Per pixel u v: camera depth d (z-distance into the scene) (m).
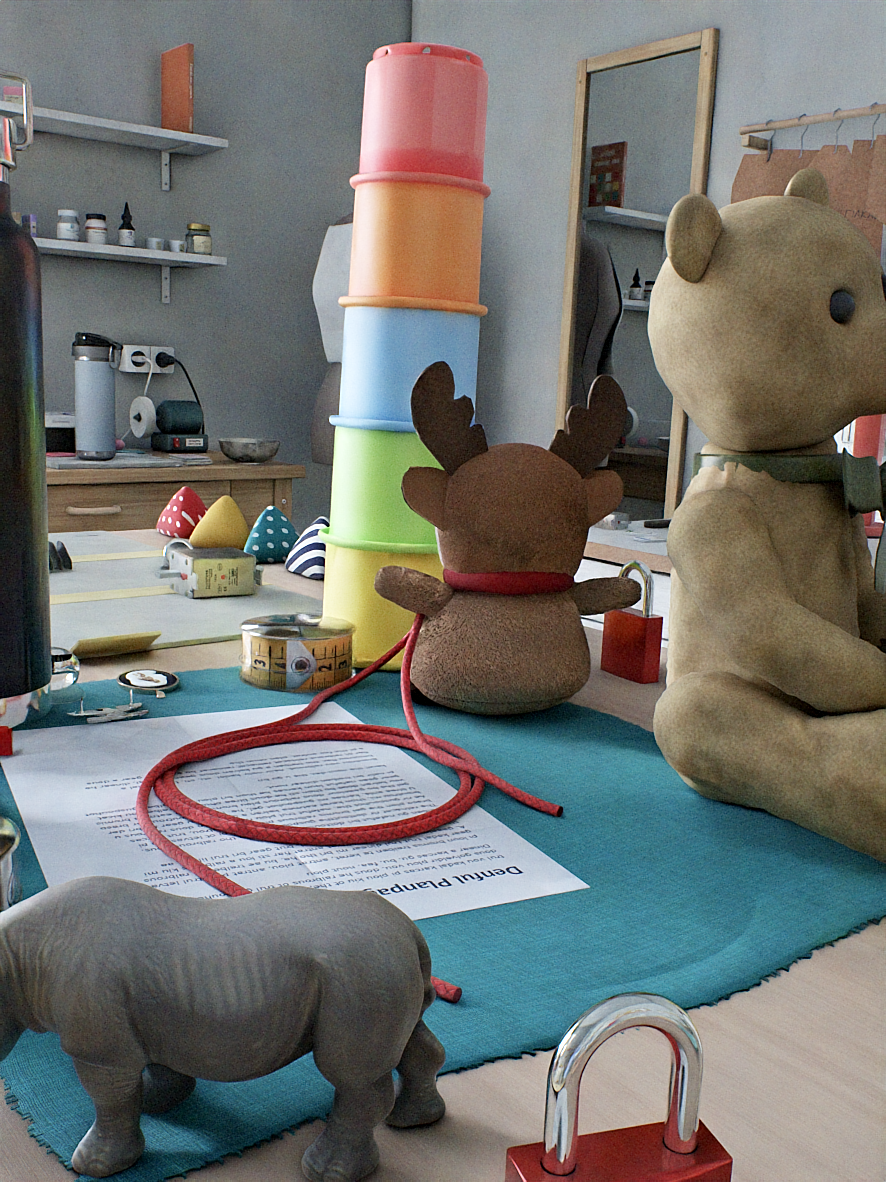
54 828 0.431
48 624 0.557
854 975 0.350
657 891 0.400
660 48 2.565
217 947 0.245
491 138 3.040
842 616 0.463
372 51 3.191
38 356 0.531
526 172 2.951
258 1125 0.268
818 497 0.455
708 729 0.438
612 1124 0.276
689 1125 0.205
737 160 2.460
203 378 3.048
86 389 2.381
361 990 0.241
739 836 0.452
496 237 3.057
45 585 0.551
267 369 3.159
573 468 0.588
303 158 3.117
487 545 0.565
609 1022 0.196
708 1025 0.320
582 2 2.758
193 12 2.864
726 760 0.435
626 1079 0.294
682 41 2.517
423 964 0.257
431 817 0.445
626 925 0.374
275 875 0.399
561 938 0.364
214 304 3.031
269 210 3.082
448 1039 0.306
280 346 3.172
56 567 0.931
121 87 2.787
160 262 2.853
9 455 0.518
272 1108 0.275
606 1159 0.203
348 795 0.477
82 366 2.374
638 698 0.645
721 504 0.438
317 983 0.242
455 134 0.641
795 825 0.466
